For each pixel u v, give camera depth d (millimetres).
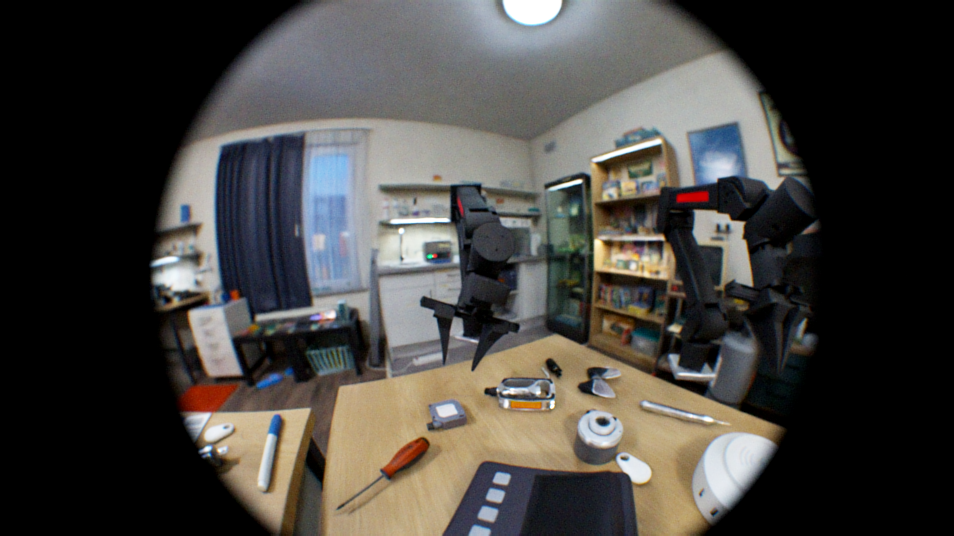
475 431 278
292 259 1686
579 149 2105
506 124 2344
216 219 1167
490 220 379
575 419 284
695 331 297
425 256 2071
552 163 2520
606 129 1743
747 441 105
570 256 2452
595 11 674
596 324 1970
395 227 2201
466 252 583
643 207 1578
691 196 310
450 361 1843
